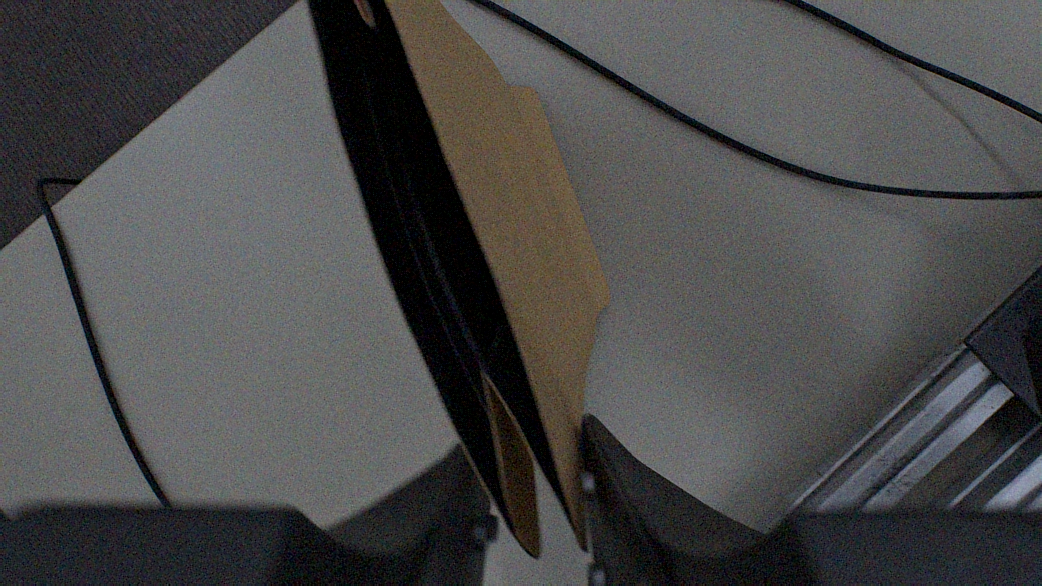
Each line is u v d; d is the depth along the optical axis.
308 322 0.364
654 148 0.343
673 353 0.356
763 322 0.352
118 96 1.091
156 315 0.367
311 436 0.372
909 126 0.335
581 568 0.375
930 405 0.324
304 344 0.366
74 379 0.375
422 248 0.138
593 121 0.343
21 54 1.089
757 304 0.351
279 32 0.344
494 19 0.338
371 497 0.375
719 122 0.340
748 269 0.349
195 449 0.377
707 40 0.335
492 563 0.377
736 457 0.362
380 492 0.375
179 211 0.359
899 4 0.328
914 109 0.334
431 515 0.082
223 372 0.370
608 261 0.352
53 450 0.381
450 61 0.146
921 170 0.338
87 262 0.365
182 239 0.361
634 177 0.345
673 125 0.341
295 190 0.355
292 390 0.369
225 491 0.379
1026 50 0.328
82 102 1.095
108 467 0.381
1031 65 0.329
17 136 1.108
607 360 0.359
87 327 0.366
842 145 0.338
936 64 0.331
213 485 0.379
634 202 0.347
